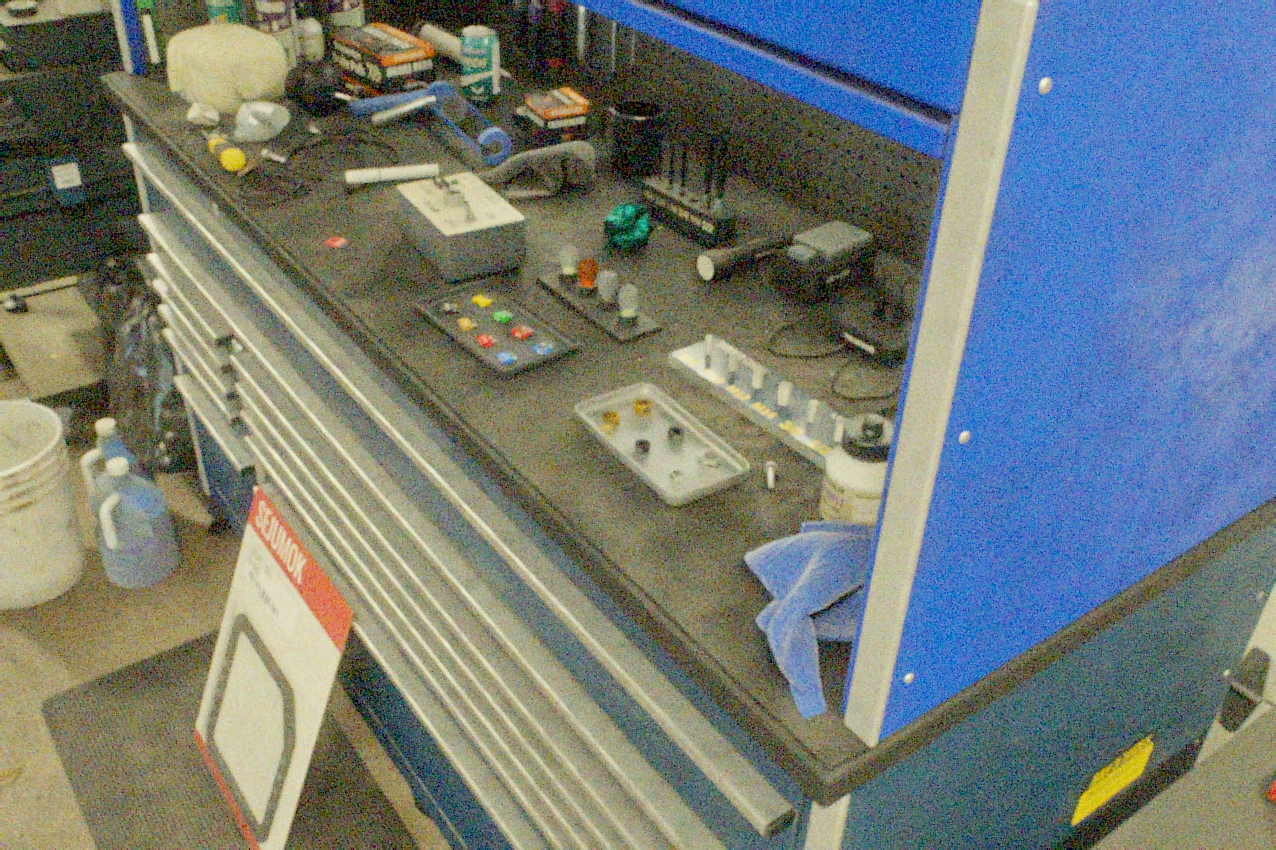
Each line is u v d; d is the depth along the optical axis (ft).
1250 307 3.079
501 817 5.187
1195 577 3.839
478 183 5.254
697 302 4.917
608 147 6.128
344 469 5.727
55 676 8.050
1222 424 3.349
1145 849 3.778
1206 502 3.571
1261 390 3.402
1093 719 3.910
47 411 8.531
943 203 2.268
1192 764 4.949
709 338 4.438
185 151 6.079
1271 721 4.248
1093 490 3.041
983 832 3.796
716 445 4.019
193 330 7.134
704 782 3.676
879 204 5.313
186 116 6.487
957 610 2.902
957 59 2.122
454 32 7.972
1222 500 3.645
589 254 5.253
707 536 3.656
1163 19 2.216
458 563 4.783
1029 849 4.171
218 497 8.523
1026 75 2.050
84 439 10.331
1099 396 2.806
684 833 3.754
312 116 6.557
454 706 5.223
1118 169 2.374
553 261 5.183
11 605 8.537
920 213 5.131
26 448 8.809
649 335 4.675
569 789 4.433
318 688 6.395
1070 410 2.751
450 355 4.494
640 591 3.457
